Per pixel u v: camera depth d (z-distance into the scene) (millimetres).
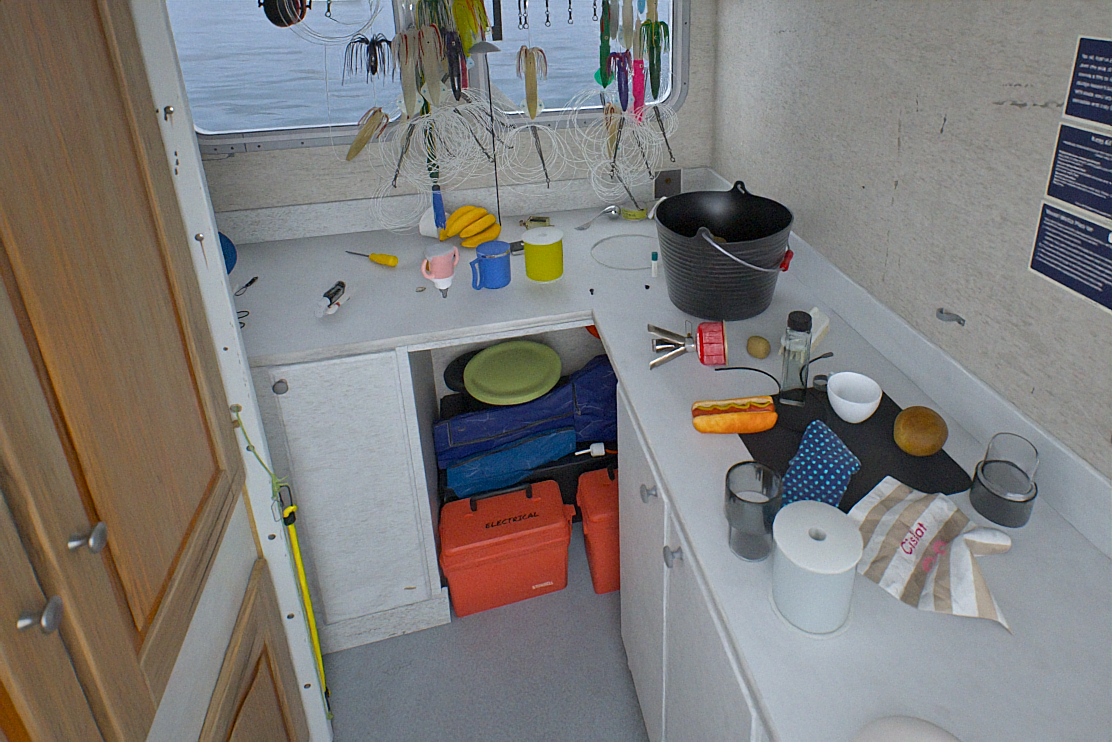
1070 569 899
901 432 1087
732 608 849
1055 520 977
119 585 802
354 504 1570
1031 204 1003
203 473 1045
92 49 840
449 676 1636
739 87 2000
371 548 1622
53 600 627
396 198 2036
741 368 1344
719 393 1272
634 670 1471
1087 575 891
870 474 1064
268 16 1599
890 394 1263
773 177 1837
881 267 1389
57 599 632
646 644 1317
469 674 1640
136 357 876
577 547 1995
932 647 799
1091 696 746
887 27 1296
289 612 1354
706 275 1459
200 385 1074
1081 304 935
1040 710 732
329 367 1446
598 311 1572
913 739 690
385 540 1626
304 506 1536
